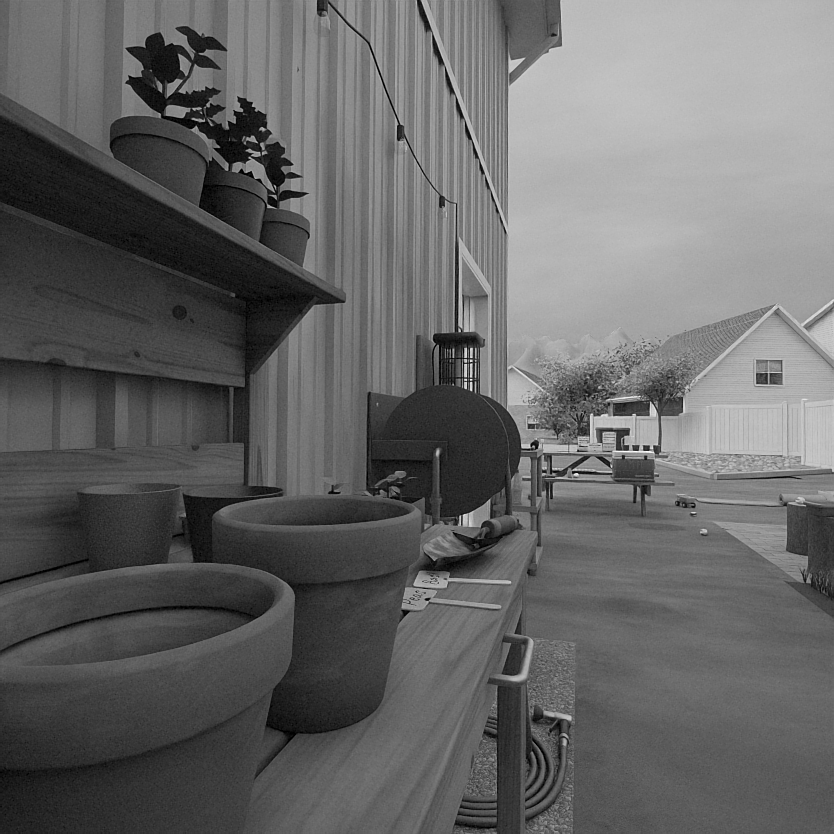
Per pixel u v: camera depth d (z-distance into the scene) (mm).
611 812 1445
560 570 3912
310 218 1308
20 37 626
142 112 803
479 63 3415
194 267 755
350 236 1537
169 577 241
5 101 390
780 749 1735
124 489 658
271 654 177
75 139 445
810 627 2812
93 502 565
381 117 1775
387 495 775
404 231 1996
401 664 374
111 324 678
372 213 1699
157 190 532
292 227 850
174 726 148
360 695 296
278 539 267
